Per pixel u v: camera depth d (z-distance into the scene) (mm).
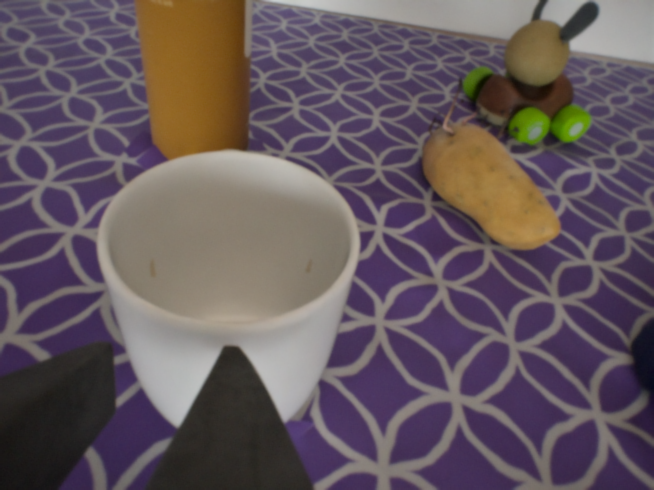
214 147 309
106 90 385
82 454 101
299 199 185
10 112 346
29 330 221
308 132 377
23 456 80
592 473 206
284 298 223
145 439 193
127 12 505
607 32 579
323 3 582
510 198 279
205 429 75
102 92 382
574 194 361
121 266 158
